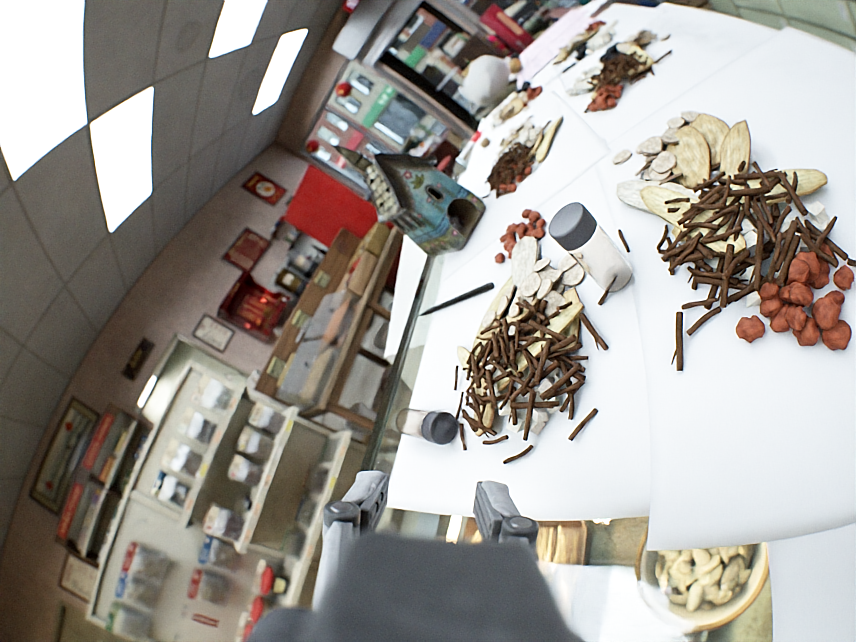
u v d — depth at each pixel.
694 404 0.114
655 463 0.118
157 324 3.083
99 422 2.361
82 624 1.357
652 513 0.106
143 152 1.880
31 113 0.677
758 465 0.075
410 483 0.272
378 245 2.300
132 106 1.410
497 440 0.202
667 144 0.192
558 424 0.182
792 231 0.077
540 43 0.766
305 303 2.152
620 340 0.171
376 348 3.550
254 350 3.691
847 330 0.051
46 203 1.140
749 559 0.120
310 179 2.277
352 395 3.422
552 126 0.378
